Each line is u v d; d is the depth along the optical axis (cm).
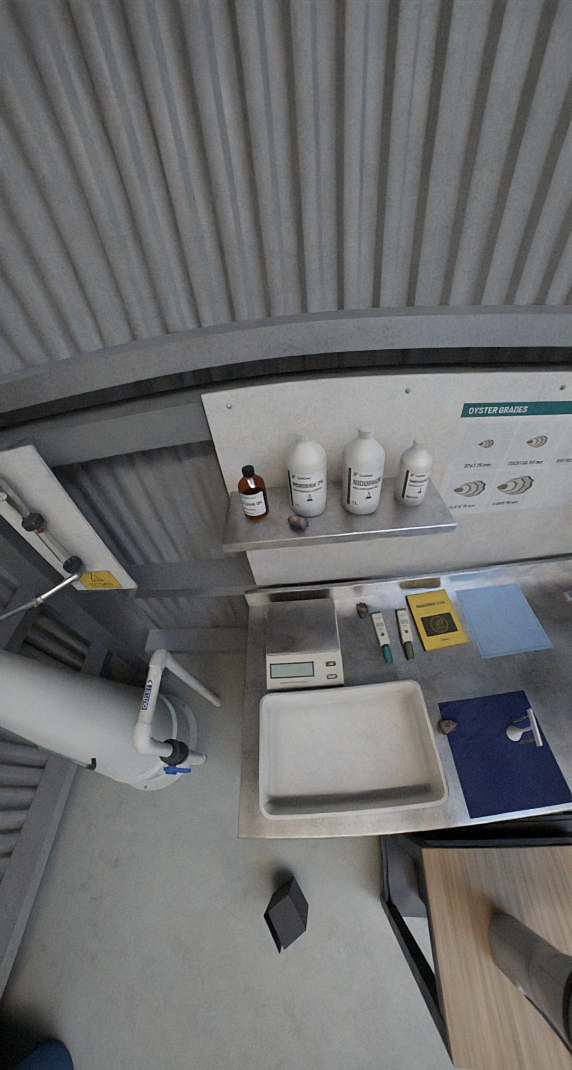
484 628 89.3
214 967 87.2
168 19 33.2
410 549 102.5
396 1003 77.3
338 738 73.1
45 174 43.0
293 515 69.7
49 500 68.6
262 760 65.9
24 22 31.3
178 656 186.0
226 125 41.6
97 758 95.9
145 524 113.0
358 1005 78.0
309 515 71.2
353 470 62.4
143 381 75.9
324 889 101.3
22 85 36.1
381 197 48.6
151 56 34.6
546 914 47.2
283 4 32.5
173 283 59.1
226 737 149.3
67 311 59.8
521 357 70.0
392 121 40.3
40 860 100.6
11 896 91.3
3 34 32.6
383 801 60.9
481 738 68.0
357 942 89.1
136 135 41.8
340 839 113.0
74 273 56.3
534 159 43.9
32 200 46.7
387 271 57.1
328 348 56.9
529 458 74.6
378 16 33.4
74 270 55.8
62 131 39.4
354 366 72.7
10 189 43.9
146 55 34.5
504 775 61.5
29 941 92.7
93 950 91.1
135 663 160.6
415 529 66.2
